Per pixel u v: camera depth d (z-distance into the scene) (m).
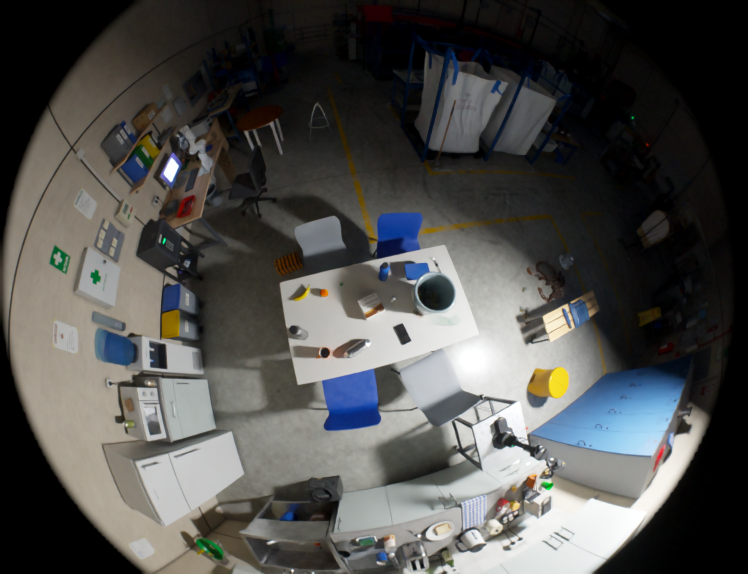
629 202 3.698
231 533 1.085
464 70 2.367
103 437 0.557
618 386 1.433
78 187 0.640
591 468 0.801
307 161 3.256
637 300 2.509
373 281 1.766
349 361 1.552
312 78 4.750
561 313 1.984
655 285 2.661
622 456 0.524
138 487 0.457
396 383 2.175
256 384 2.120
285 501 1.501
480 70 2.231
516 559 0.355
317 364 1.539
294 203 2.940
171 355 1.633
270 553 0.845
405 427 2.009
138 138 1.214
